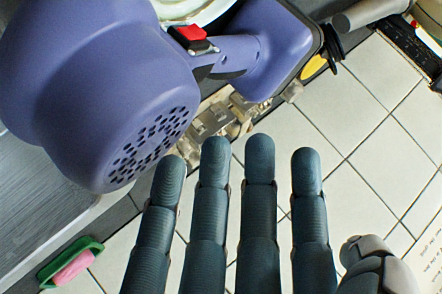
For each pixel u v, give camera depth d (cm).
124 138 12.6
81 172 13.1
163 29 17.9
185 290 11.9
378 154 64.9
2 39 12.0
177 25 18.7
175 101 13.7
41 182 41.8
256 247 14.3
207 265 13.0
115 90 12.2
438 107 70.7
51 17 11.0
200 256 13.4
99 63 12.3
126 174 15.8
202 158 15.8
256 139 16.4
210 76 23.7
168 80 13.3
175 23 19.3
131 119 12.4
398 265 8.1
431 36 79.3
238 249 15.1
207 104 42.1
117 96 12.2
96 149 12.4
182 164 14.3
